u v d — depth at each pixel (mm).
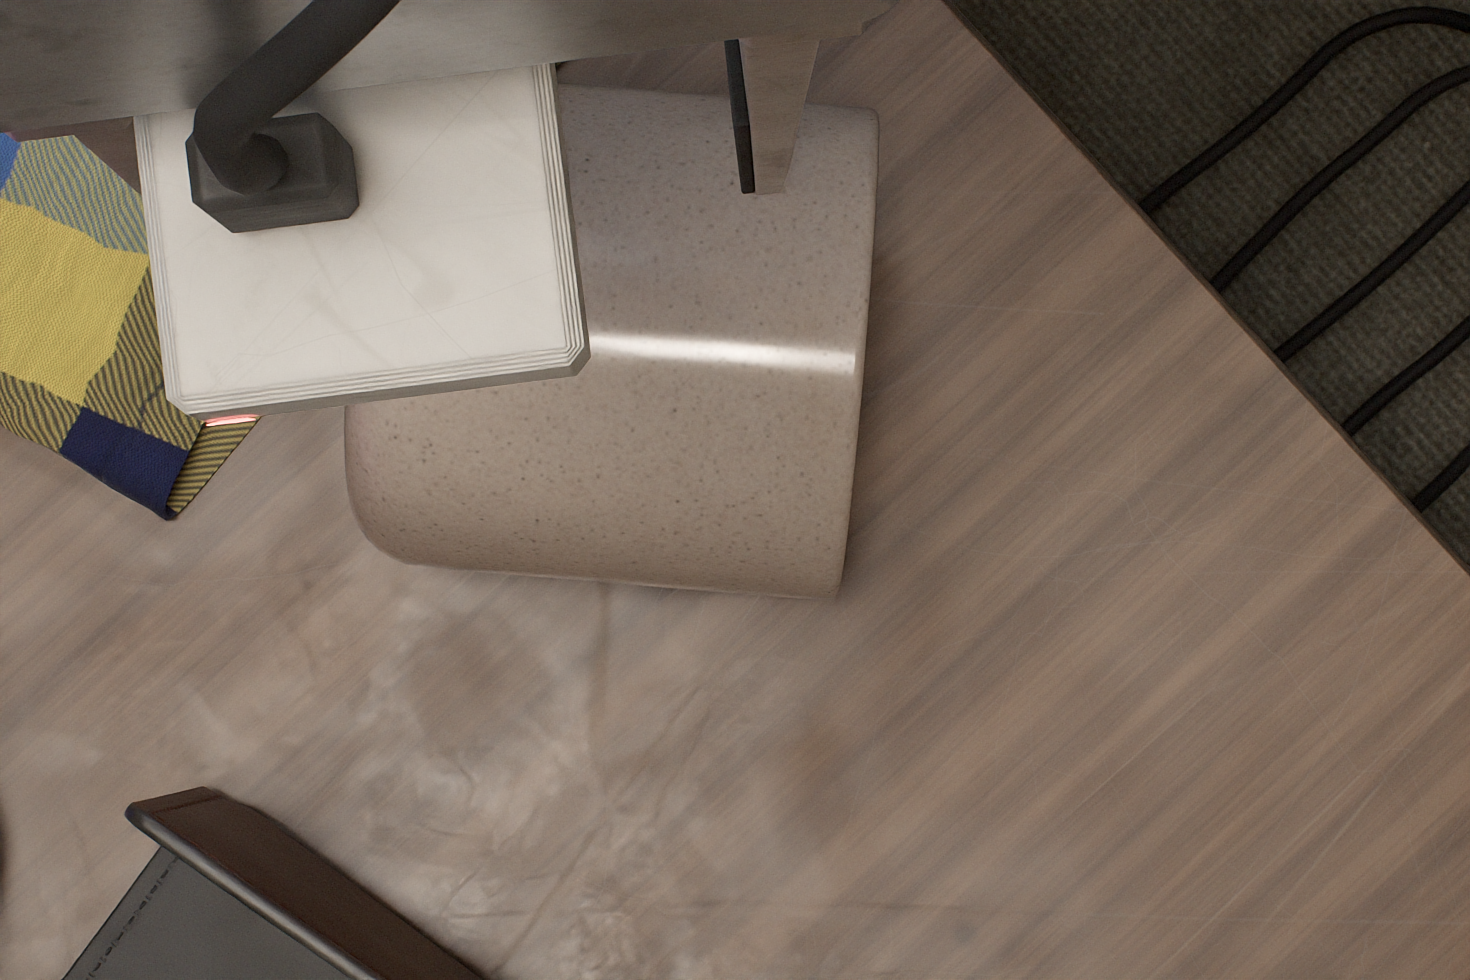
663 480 610
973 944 675
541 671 678
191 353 336
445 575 680
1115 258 685
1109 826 676
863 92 687
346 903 638
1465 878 676
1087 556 680
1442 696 678
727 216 607
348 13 269
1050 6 1417
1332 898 676
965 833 676
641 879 676
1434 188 1412
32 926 675
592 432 606
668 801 677
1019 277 684
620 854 676
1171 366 683
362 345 336
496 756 677
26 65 301
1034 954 675
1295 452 682
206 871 598
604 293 603
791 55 486
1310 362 1407
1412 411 1405
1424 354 1403
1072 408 682
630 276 604
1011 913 675
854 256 605
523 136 336
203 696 678
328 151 319
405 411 606
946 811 677
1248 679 679
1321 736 678
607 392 604
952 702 678
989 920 675
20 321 678
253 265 336
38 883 675
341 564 680
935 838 676
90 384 676
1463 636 679
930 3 688
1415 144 1413
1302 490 681
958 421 682
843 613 679
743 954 675
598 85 637
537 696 678
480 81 337
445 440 608
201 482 680
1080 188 686
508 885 675
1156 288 684
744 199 609
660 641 679
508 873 676
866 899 675
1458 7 1417
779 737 678
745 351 603
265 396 337
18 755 677
